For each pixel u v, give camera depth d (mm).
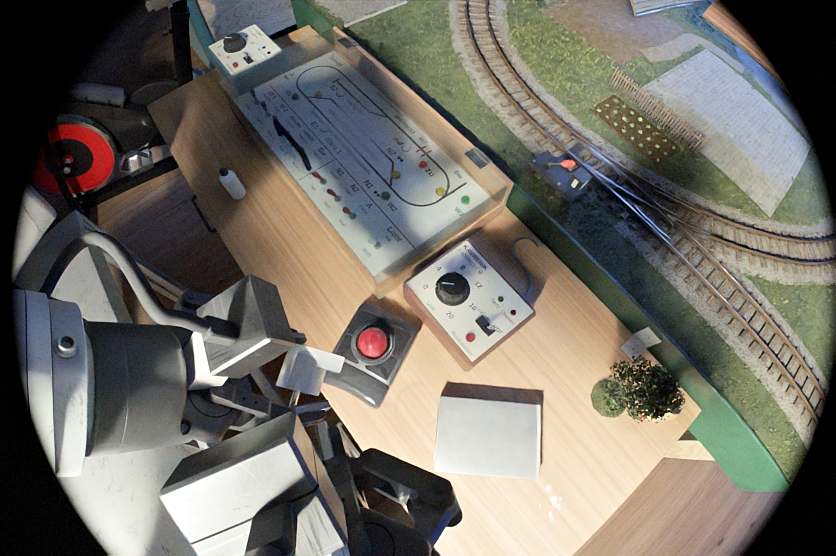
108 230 1510
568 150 624
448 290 496
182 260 1465
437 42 749
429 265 535
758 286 555
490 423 494
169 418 179
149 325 196
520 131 654
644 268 561
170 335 195
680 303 540
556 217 590
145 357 173
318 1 806
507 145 643
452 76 708
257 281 190
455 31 762
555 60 742
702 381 501
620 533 1138
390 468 181
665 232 584
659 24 832
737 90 752
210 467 94
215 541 92
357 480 191
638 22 826
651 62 755
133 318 1364
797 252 579
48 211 417
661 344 535
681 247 569
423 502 167
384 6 799
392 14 787
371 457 190
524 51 749
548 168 599
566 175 600
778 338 515
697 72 762
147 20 2160
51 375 124
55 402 125
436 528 154
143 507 440
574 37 780
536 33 777
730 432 503
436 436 497
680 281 552
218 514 93
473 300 515
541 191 608
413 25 765
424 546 143
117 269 1441
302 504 99
